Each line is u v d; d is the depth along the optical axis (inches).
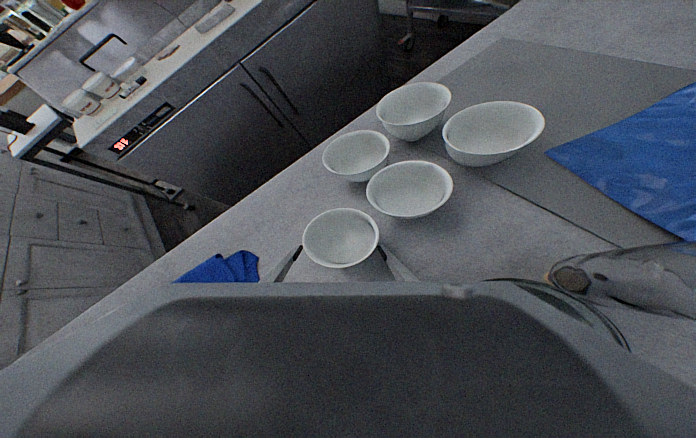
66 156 52.82
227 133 36.38
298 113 39.13
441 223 8.04
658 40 8.00
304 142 47.24
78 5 31.49
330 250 8.31
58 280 40.02
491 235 7.35
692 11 8.00
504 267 6.88
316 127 45.94
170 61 28.91
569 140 7.57
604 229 6.33
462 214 7.92
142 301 2.53
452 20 63.50
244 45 29.03
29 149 39.25
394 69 63.85
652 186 6.05
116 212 64.29
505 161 8.01
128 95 28.95
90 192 64.04
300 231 9.96
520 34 10.15
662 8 8.41
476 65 10.13
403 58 64.39
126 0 30.99
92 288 42.61
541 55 9.21
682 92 6.31
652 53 7.89
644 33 8.27
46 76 31.49
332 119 46.72
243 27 27.57
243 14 26.77
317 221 7.67
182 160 35.63
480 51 10.54
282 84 35.31
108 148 29.19
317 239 8.05
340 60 37.70
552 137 7.79
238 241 10.96
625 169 6.47
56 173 60.72
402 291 2.82
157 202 77.79
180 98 29.52
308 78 36.96
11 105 58.16
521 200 7.46
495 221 7.47
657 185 6.00
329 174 10.69
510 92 9.02
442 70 10.87
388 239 8.46
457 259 7.41
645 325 5.45
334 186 10.31
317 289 2.85
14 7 29.43
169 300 2.55
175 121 30.94
